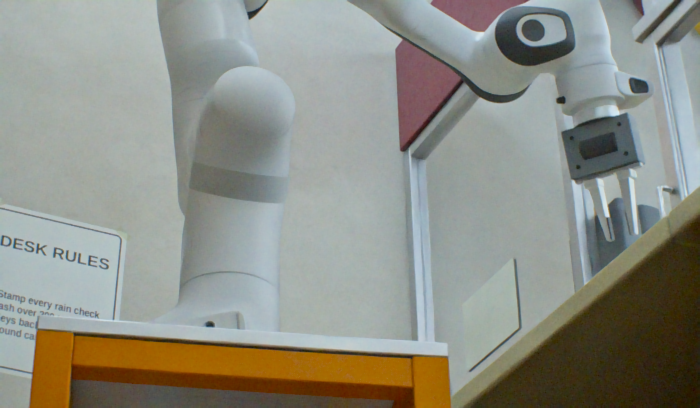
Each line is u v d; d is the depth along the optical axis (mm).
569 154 1923
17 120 2850
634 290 1597
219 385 1312
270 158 1570
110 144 2919
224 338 1314
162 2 1733
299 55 3268
